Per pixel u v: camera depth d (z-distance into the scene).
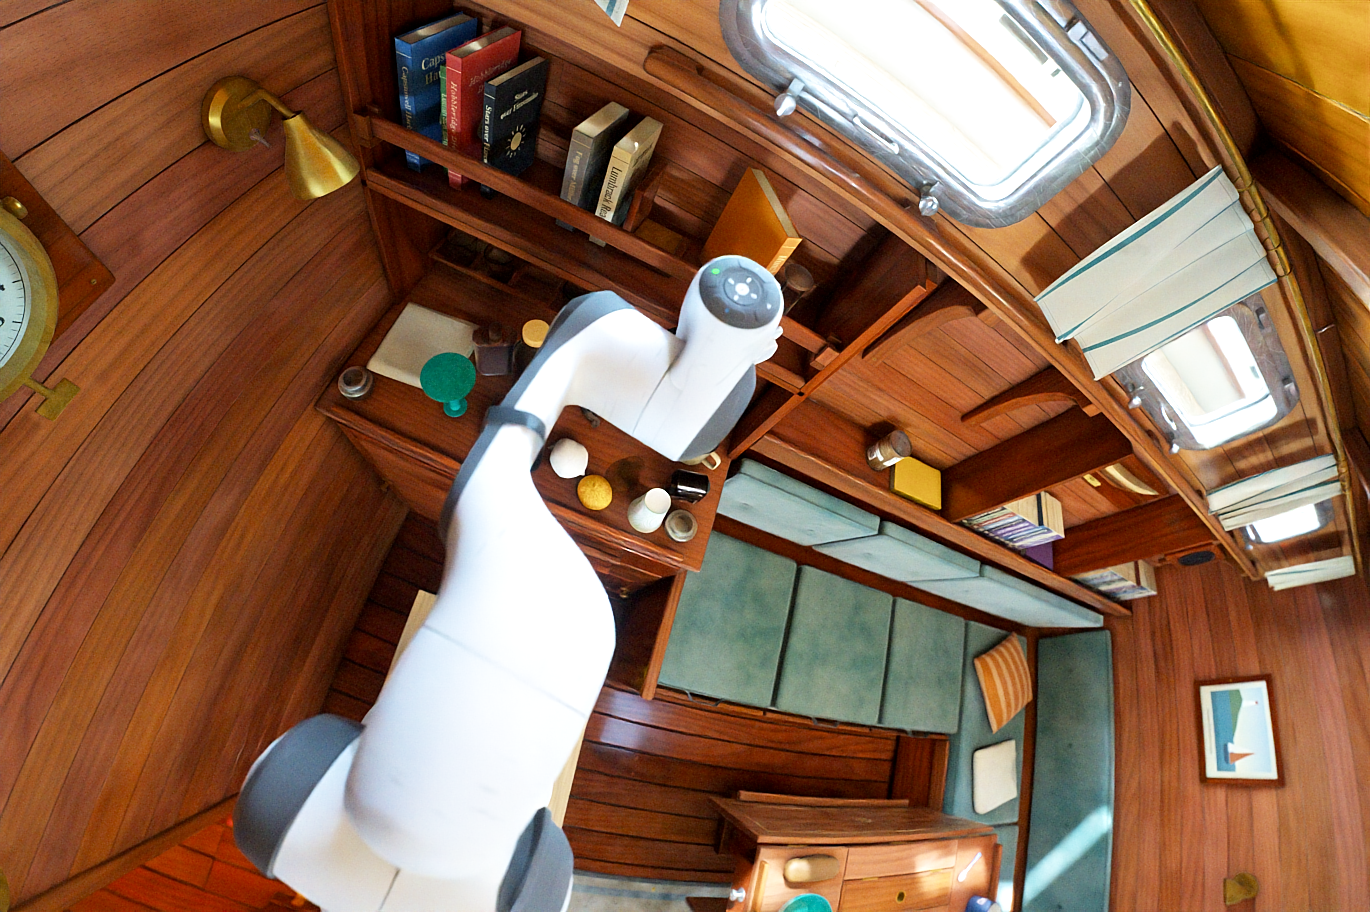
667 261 0.643
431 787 0.144
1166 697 1.466
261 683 0.677
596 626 0.231
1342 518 0.873
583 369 0.335
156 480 0.353
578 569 0.239
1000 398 1.059
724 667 1.345
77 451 0.239
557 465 0.853
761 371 0.811
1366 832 0.685
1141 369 0.662
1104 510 1.427
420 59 0.440
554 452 0.857
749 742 1.686
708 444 0.377
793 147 0.472
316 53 0.339
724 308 0.331
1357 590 0.988
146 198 0.235
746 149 0.680
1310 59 0.178
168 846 0.387
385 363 0.758
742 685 1.348
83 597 0.264
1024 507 1.292
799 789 1.698
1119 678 1.687
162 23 0.171
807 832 1.028
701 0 0.378
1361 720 0.835
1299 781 0.916
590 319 0.334
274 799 0.140
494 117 0.516
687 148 0.692
